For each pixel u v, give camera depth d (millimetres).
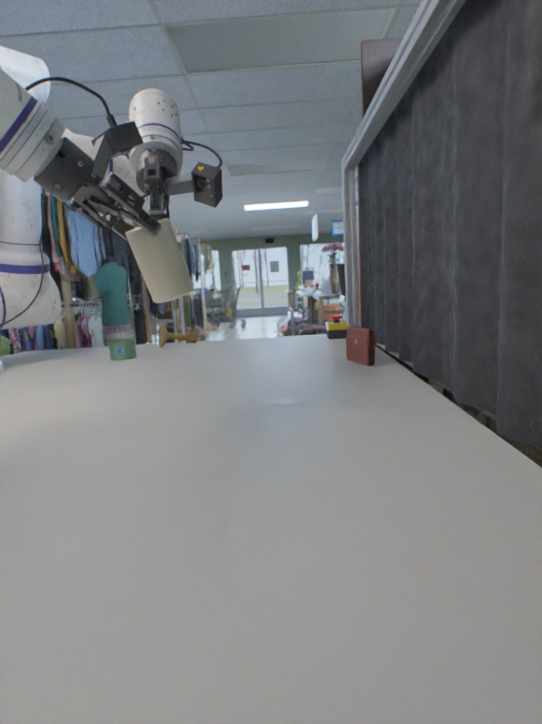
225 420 759
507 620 296
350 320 1738
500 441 595
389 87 932
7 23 2315
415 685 254
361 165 1607
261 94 3405
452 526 407
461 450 574
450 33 762
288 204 8640
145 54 2711
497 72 626
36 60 1257
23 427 791
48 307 1433
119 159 939
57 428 773
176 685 263
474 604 312
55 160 614
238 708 247
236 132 4240
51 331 3950
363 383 954
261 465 566
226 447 635
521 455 548
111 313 4323
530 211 540
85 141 890
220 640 294
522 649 273
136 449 650
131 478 552
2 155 586
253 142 4580
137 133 689
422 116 912
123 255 4926
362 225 1642
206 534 419
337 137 4592
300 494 485
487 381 716
